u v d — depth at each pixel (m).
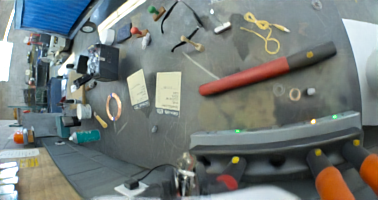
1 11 4.000
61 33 2.489
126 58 0.672
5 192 0.123
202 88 0.416
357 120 0.163
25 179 0.269
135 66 0.630
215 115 0.423
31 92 6.041
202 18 0.461
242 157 0.280
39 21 1.850
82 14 2.272
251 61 0.372
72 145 0.965
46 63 6.986
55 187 0.292
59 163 0.549
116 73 0.688
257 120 0.354
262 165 0.252
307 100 0.281
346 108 0.211
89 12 2.093
